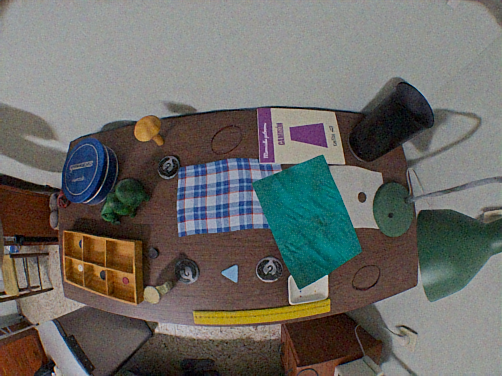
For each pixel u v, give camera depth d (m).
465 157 0.245
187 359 0.923
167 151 0.413
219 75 0.327
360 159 0.407
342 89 0.367
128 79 0.287
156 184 0.397
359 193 0.390
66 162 0.342
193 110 0.438
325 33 0.222
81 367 0.359
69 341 0.399
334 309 0.343
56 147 0.459
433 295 0.117
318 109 0.457
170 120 0.429
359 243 0.371
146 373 0.882
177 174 0.402
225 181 0.398
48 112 0.284
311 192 0.393
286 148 0.407
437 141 0.330
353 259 0.366
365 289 0.347
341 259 0.364
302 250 0.369
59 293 0.977
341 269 0.362
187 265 0.358
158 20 0.181
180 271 0.355
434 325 0.275
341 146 0.410
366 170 0.406
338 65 0.293
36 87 0.195
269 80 0.350
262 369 0.925
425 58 0.211
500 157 0.146
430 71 0.239
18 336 0.555
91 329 0.568
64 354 0.358
